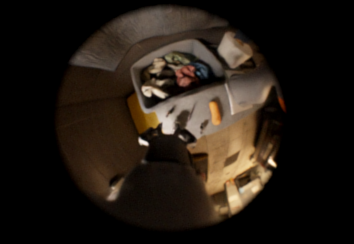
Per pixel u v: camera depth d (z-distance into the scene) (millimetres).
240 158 1014
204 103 353
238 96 216
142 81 324
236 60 110
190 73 240
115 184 205
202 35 108
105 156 323
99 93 329
